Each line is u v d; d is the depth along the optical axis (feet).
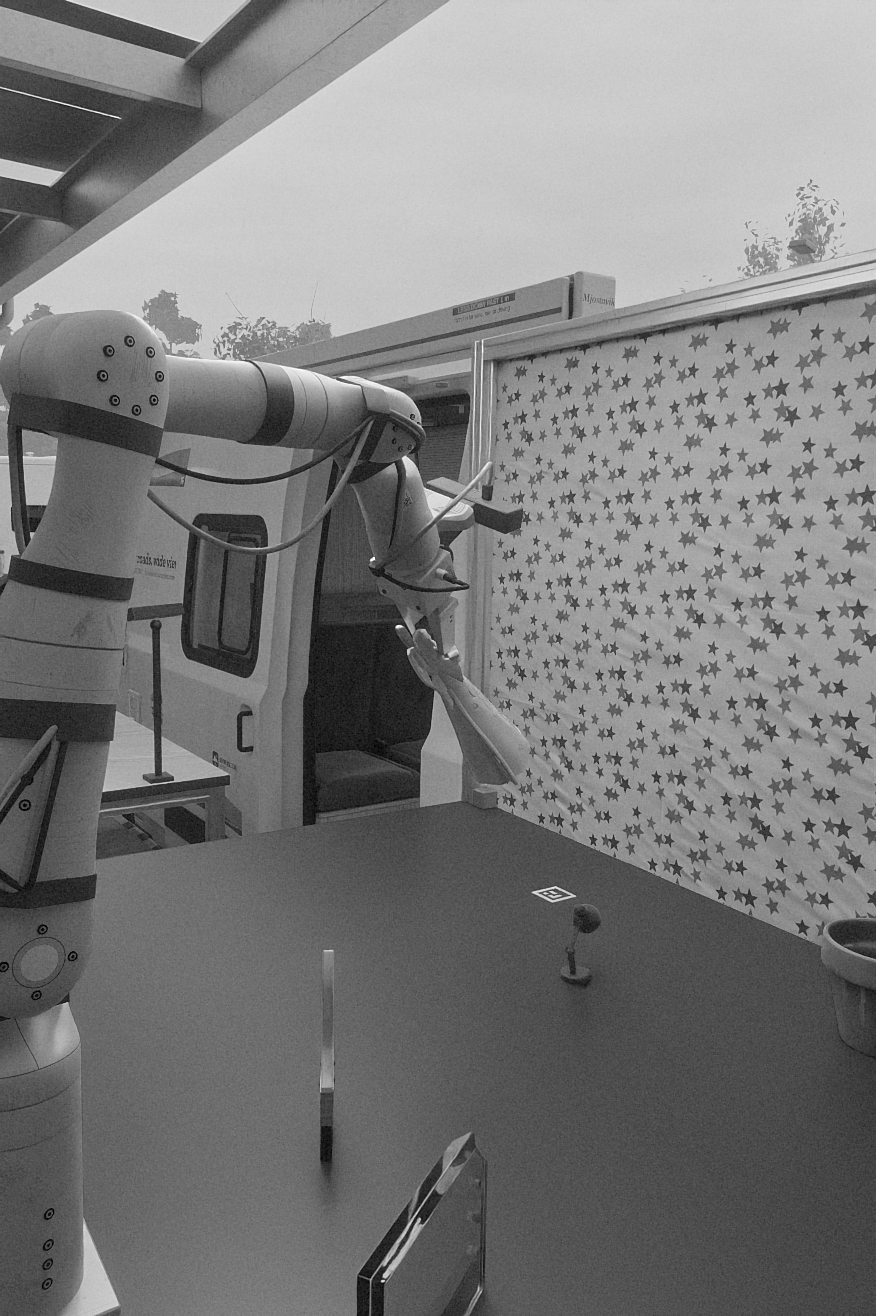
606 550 6.159
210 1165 3.279
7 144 14.932
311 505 12.093
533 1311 2.716
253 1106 3.598
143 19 10.963
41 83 12.765
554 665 6.634
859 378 4.689
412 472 3.465
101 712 2.482
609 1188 3.204
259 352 116.196
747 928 5.221
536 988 4.514
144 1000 4.349
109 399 2.381
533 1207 3.110
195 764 8.926
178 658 14.050
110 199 14.149
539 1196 3.159
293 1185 3.189
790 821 5.142
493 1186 3.200
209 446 13.669
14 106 13.421
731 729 5.425
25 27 10.397
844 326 4.741
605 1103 3.655
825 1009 4.390
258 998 4.378
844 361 4.749
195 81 11.374
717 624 5.465
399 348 9.565
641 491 5.886
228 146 11.239
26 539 2.580
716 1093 3.736
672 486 5.682
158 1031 4.097
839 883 4.926
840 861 4.914
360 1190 3.171
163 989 4.449
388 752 14.061
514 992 4.472
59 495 2.370
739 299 5.069
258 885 5.678
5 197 15.534
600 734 6.297
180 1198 3.125
